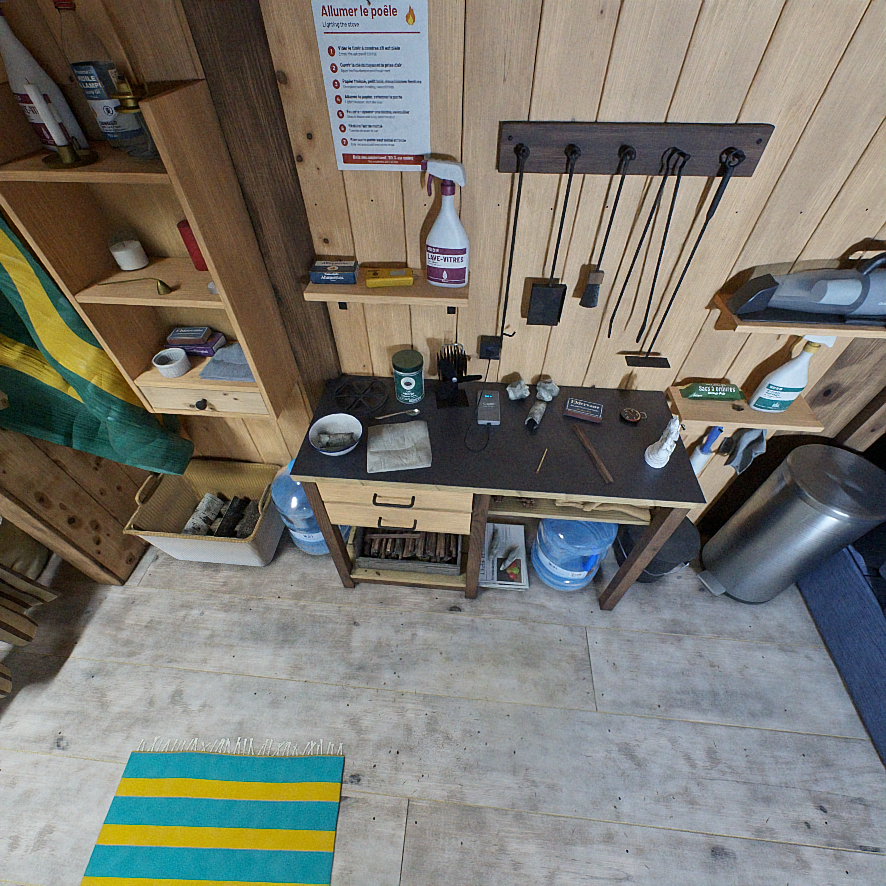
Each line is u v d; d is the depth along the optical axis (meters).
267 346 1.224
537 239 1.069
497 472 1.164
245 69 0.849
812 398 1.362
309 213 1.073
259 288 1.158
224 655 1.588
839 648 1.516
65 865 1.218
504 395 1.373
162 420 1.533
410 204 1.035
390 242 1.108
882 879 1.185
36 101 0.795
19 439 1.325
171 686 1.521
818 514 1.286
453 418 1.305
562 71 0.831
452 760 1.371
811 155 0.893
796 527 1.358
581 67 0.824
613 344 1.273
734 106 0.846
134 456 1.395
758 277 1.029
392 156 0.956
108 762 1.376
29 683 1.531
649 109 0.862
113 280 1.100
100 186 1.065
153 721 1.450
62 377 1.317
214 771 1.353
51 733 1.430
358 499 1.252
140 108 0.746
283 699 1.490
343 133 0.933
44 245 0.973
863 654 1.426
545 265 1.116
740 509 1.601
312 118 0.925
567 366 1.347
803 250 1.033
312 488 1.234
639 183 0.959
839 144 0.875
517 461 1.189
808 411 1.283
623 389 1.387
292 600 1.726
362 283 1.098
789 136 0.873
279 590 1.753
